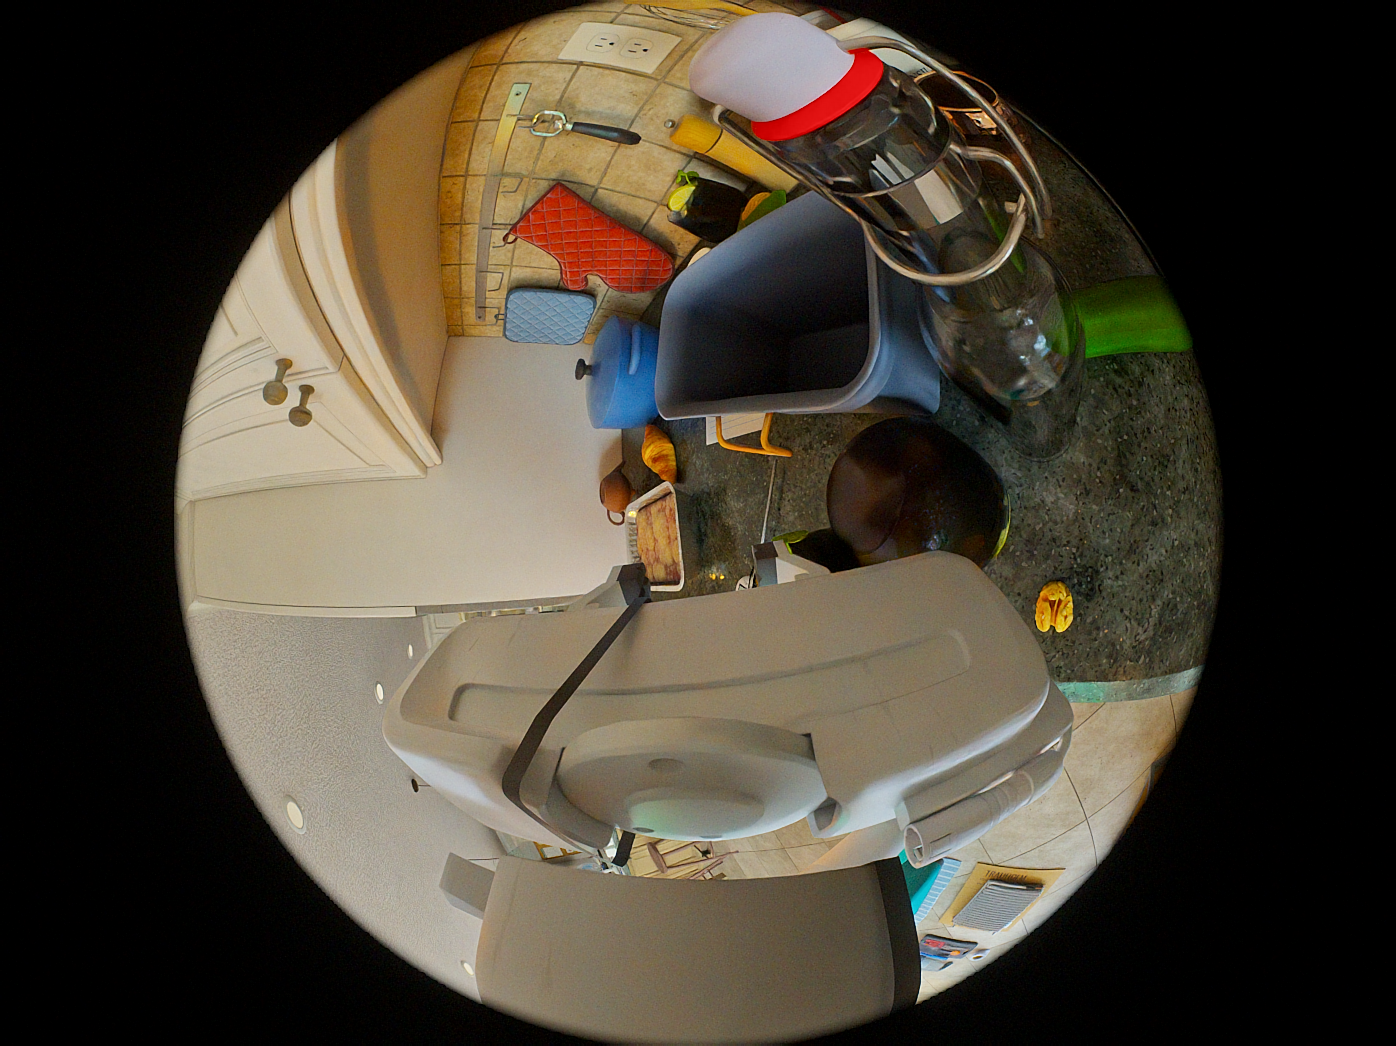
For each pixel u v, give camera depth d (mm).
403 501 526
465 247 355
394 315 257
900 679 65
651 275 502
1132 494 78
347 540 444
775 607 97
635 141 226
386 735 51
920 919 545
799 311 255
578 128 187
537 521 680
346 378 183
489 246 372
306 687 665
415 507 540
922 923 519
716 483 464
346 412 235
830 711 64
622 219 397
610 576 150
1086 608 109
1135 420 68
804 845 1360
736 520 429
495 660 92
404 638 2341
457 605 573
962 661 63
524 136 189
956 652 66
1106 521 98
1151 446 59
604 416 563
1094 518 107
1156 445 54
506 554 639
